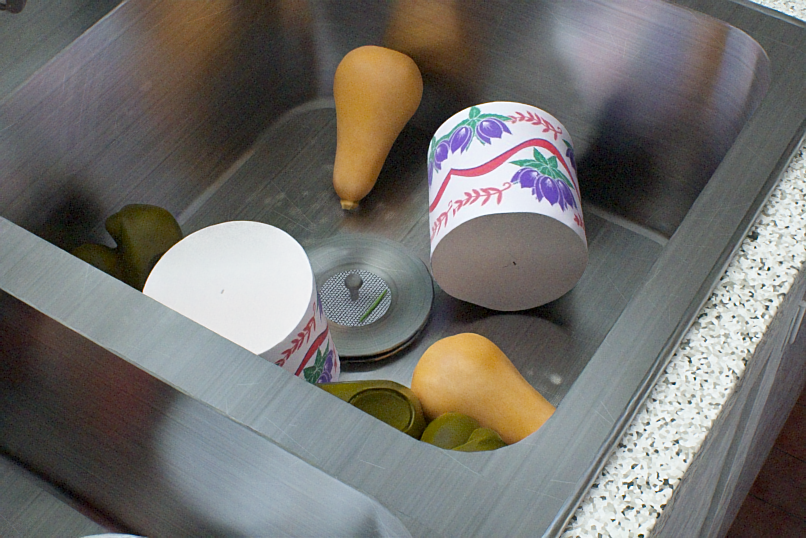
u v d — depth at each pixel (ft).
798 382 4.758
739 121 2.702
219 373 2.049
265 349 2.460
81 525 2.613
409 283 2.976
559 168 2.832
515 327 2.929
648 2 2.682
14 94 2.504
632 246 3.083
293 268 2.564
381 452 1.949
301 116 3.399
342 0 3.194
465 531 1.858
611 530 1.866
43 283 2.178
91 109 2.724
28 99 2.544
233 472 2.118
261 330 2.486
